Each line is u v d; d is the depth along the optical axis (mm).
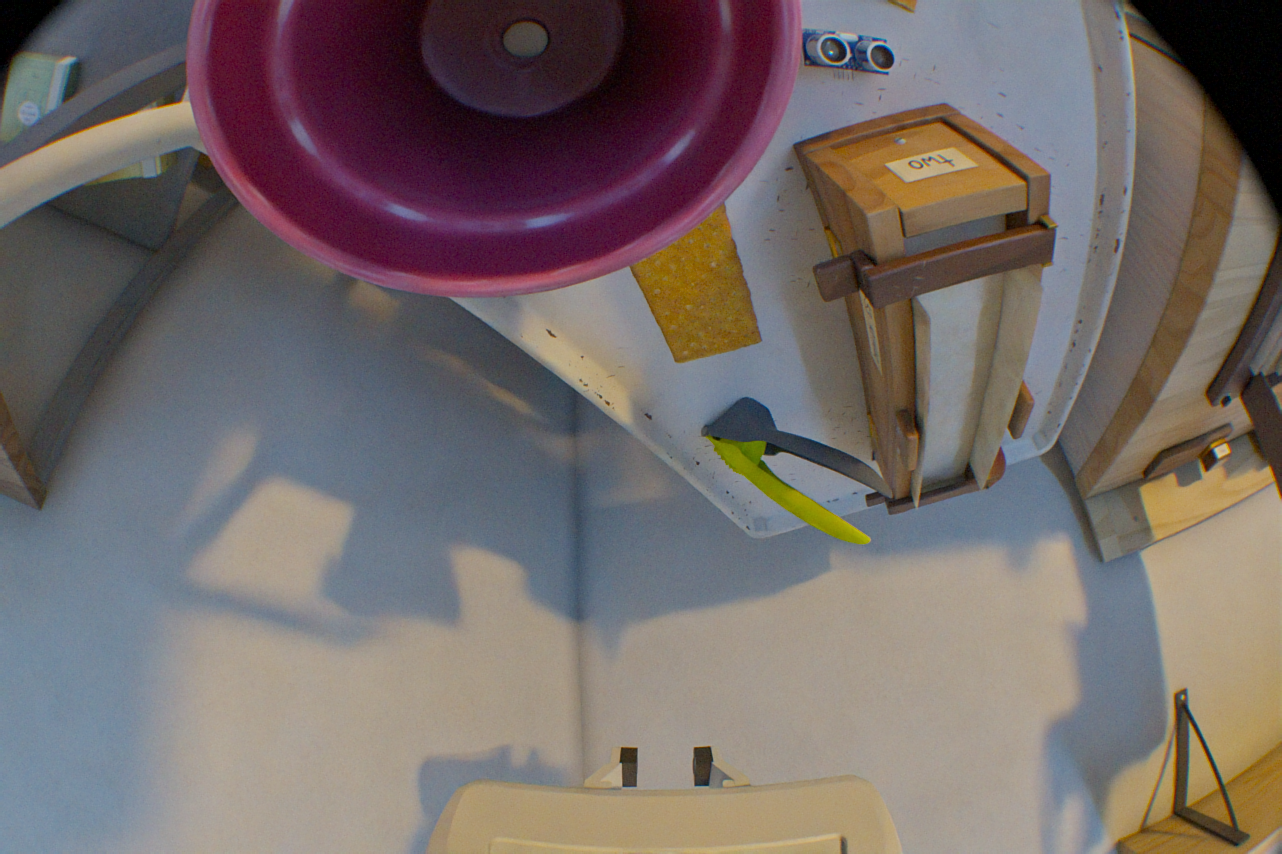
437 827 147
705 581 714
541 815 162
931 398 222
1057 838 245
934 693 440
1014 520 417
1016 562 404
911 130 104
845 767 486
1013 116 73
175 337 339
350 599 501
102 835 161
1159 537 229
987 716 381
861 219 118
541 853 143
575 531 929
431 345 716
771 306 247
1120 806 189
